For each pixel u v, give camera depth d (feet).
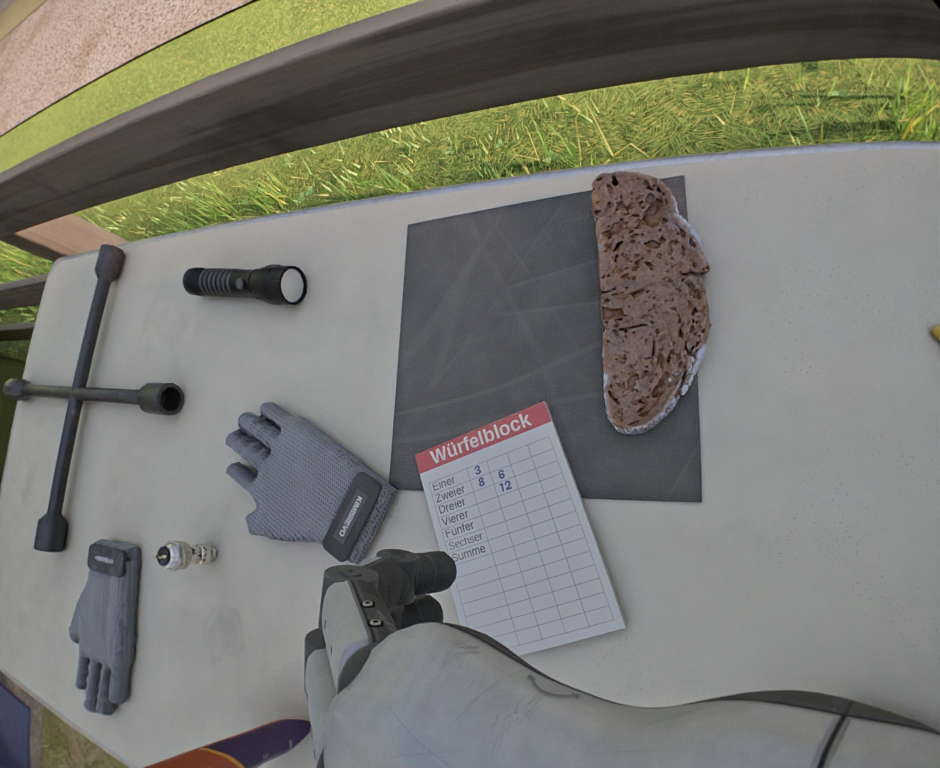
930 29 0.947
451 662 0.286
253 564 1.452
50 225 3.216
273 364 1.572
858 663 0.850
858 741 0.183
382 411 1.377
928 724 0.768
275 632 1.376
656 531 1.048
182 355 1.760
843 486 0.923
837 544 0.908
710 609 0.976
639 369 1.080
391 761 0.264
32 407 2.145
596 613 1.035
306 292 1.576
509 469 1.169
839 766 0.174
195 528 1.573
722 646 0.953
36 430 2.093
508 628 1.101
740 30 1.125
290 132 1.745
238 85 1.526
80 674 1.600
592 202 1.185
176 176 2.090
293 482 1.366
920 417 0.887
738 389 1.037
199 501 1.588
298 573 1.383
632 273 1.125
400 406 1.351
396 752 0.263
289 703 1.315
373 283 1.477
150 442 1.742
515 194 1.344
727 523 0.996
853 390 0.947
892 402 0.913
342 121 1.664
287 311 1.593
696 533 1.016
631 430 1.050
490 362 1.273
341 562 1.335
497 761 0.238
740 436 1.018
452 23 1.238
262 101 1.594
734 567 0.975
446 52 1.335
